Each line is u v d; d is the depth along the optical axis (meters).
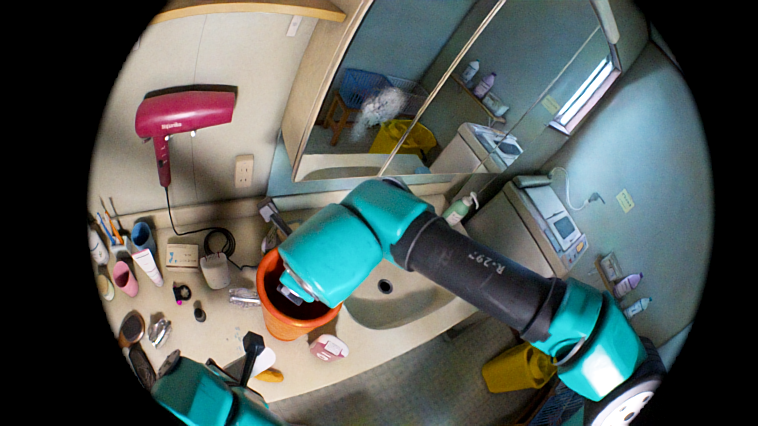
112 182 0.303
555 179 1.601
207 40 0.271
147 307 0.374
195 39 0.252
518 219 1.247
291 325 0.338
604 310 0.160
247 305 0.530
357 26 0.279
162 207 0.486
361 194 0.271
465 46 0.379
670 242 0.922
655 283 1.004
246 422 0.132
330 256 0.228
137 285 0.374
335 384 1.158
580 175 1.450
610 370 0.131
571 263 1.102
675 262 0.876
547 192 1.426
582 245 1.293
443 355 1.560
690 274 0.744
